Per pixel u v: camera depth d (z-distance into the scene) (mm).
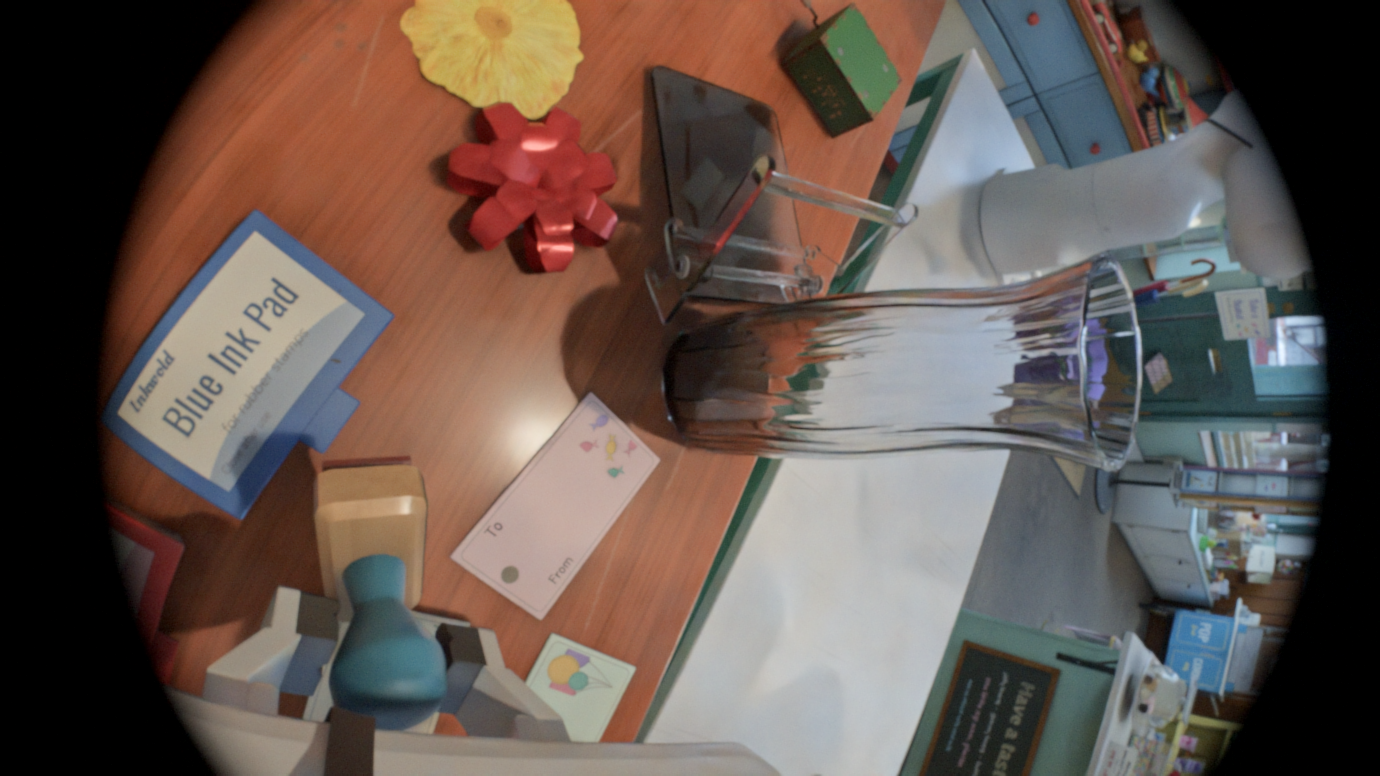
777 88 346
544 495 253
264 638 96
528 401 250
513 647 245
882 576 563
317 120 195
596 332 271
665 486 295
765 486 471
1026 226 656
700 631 423
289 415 180
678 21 299
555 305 258
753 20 334
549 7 249
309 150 194
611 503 274
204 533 174
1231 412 2682
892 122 423
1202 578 3589
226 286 166
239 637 180
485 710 128
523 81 243
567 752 108
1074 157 1470
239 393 169
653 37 289
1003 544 2456
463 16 224
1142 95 1399
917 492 601
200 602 172
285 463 192
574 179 243
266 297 174
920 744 1747
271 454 176
